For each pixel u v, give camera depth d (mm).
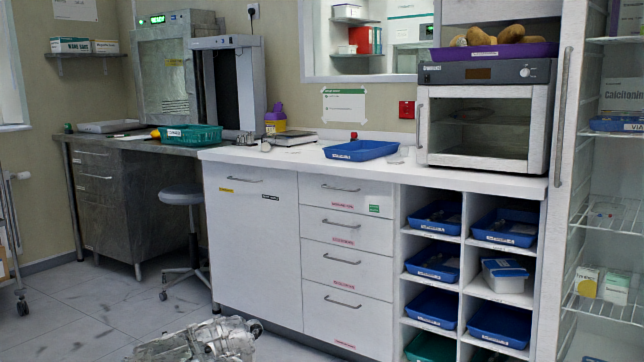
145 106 3196
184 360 1770
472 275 1821
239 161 2219
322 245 2060
